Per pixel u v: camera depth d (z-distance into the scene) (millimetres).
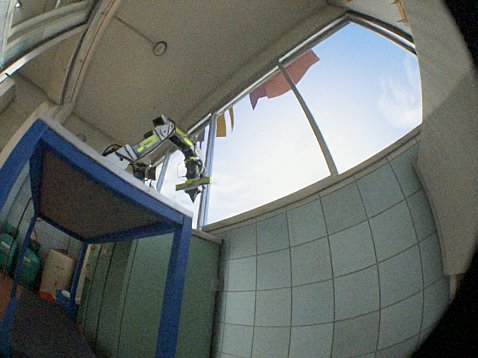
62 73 1418
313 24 1205
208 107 1999
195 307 588
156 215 333
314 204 606
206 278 697
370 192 445
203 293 647
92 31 1332
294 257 553
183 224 357
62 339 200
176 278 286
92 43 1468
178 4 1408
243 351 423
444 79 71
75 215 522
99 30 1461
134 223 459
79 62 1586
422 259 185
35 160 250
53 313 339
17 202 1408
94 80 2095
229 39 1667
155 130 682
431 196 211
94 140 2650
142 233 445
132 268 524
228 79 2006
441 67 66
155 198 334
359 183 494
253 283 609
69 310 537
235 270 708
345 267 392
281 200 785
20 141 170
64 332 247
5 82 1378
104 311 488
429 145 187
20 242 1237
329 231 505
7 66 482
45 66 1844
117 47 1764
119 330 367
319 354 249
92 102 2370
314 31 1178
